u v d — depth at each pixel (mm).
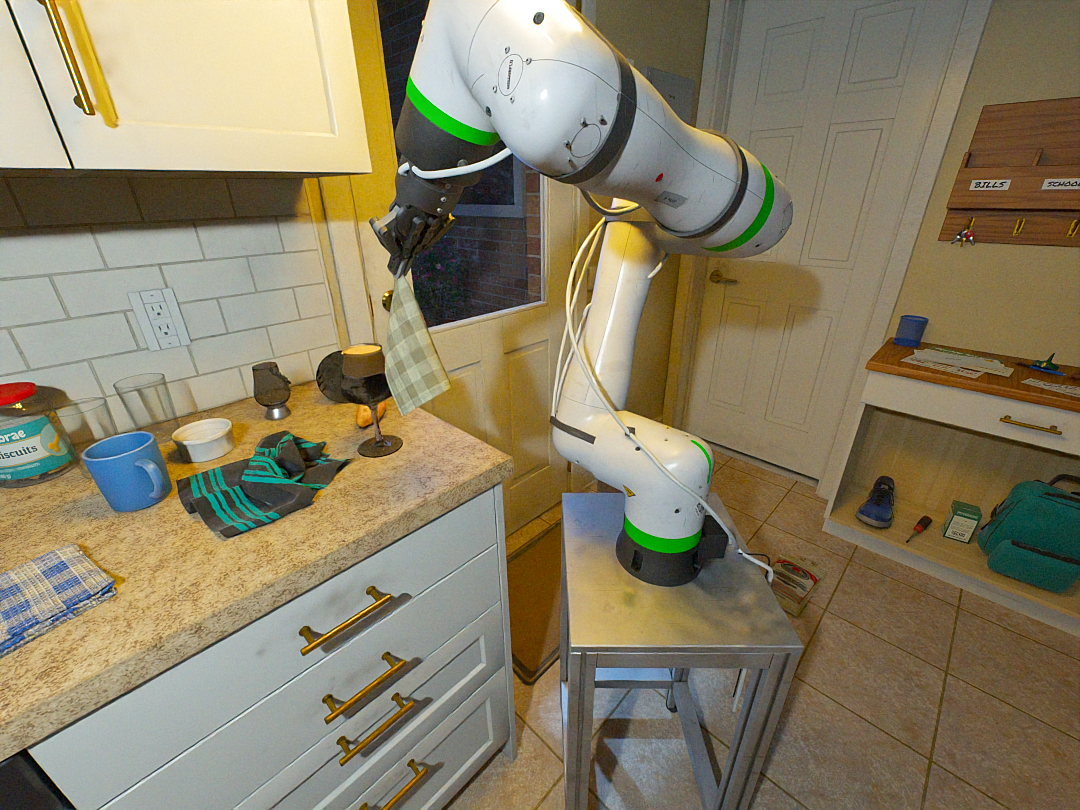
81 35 528
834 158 1847
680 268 2300
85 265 807
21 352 783
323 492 723
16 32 496
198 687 539
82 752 472
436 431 901
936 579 1717
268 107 678
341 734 725
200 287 933
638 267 776
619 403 827
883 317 1784
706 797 999
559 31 330
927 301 1690
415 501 698
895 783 1134
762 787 1130
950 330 1671
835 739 1226
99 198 795
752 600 750
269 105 678
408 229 564
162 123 601
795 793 1118
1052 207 1353
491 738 1077
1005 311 1557
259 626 571
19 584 548
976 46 1409
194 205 889
